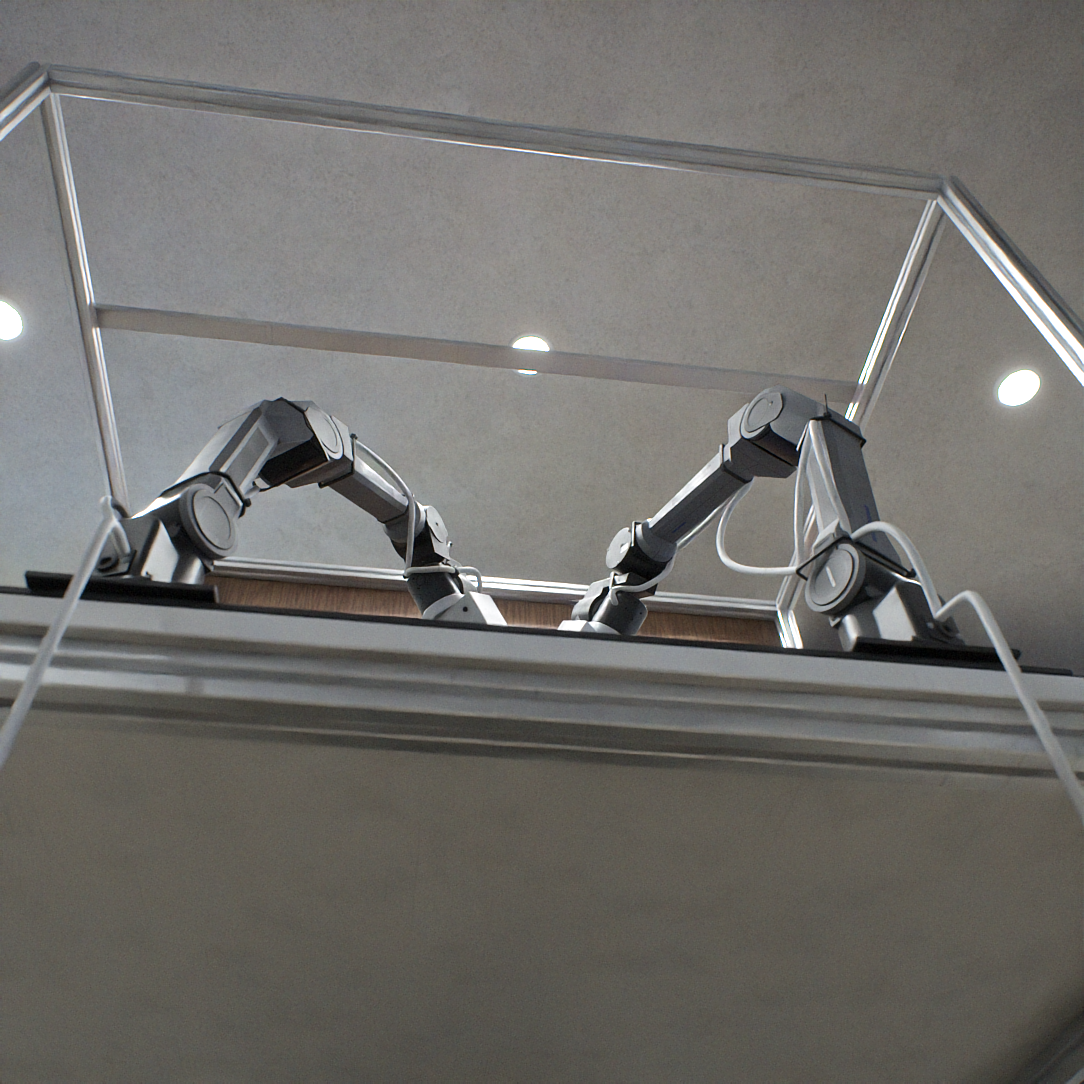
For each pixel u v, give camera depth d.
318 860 0.844
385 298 2.248
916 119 2.019
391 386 2.394
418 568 1.281
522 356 1.751
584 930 0.925
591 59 1.936
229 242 2.158
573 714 0.674
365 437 2.487
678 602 2.099
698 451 2.531
